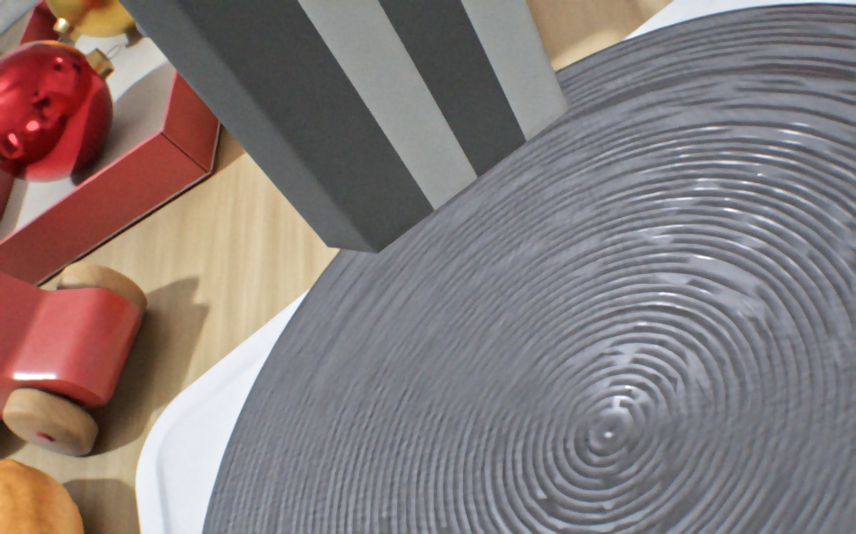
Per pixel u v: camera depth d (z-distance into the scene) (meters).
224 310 0.376
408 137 0.059
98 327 0.366
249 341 0.285
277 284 0.366
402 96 0.056
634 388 0.182
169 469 0.276
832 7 0.203
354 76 0.053
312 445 0.221
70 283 0.385
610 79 0.230
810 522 0.150
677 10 0.257
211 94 0.051
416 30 0.053
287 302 0.357
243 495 0.225
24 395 0.360
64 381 0.356
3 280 0.380
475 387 0.204
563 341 0.197
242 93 0.050
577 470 0.180
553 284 0.207
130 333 0.374
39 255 0.461
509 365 0.202
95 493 0.362
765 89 0.202
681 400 0.175
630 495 0.171
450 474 0.195
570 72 0.239
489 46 0.057
